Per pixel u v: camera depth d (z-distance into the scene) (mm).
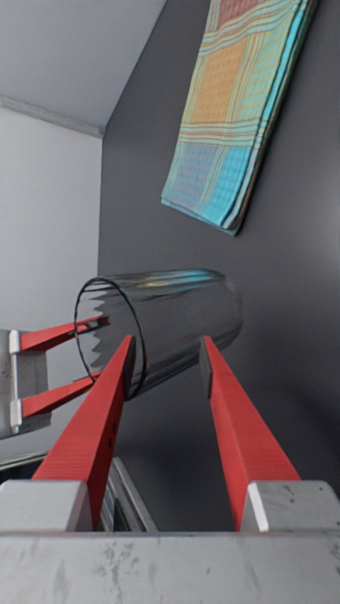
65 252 778
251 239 254
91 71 585
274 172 232
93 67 574
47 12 463
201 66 315
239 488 72
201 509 312
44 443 770
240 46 260
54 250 763
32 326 743
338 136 185
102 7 451
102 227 783
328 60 192
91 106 699
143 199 503
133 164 558
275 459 71
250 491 60
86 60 557
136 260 526
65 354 789
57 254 768
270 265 233
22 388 229
